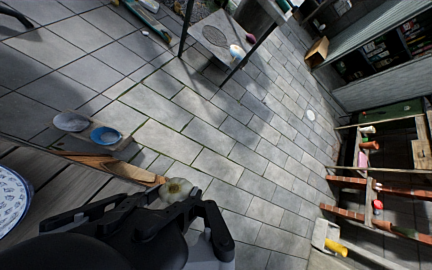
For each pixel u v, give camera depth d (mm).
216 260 56
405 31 1947
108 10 909
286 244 1295
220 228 71
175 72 1060
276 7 592
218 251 56
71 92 747
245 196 1168
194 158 1014
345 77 2776
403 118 1555
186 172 968
